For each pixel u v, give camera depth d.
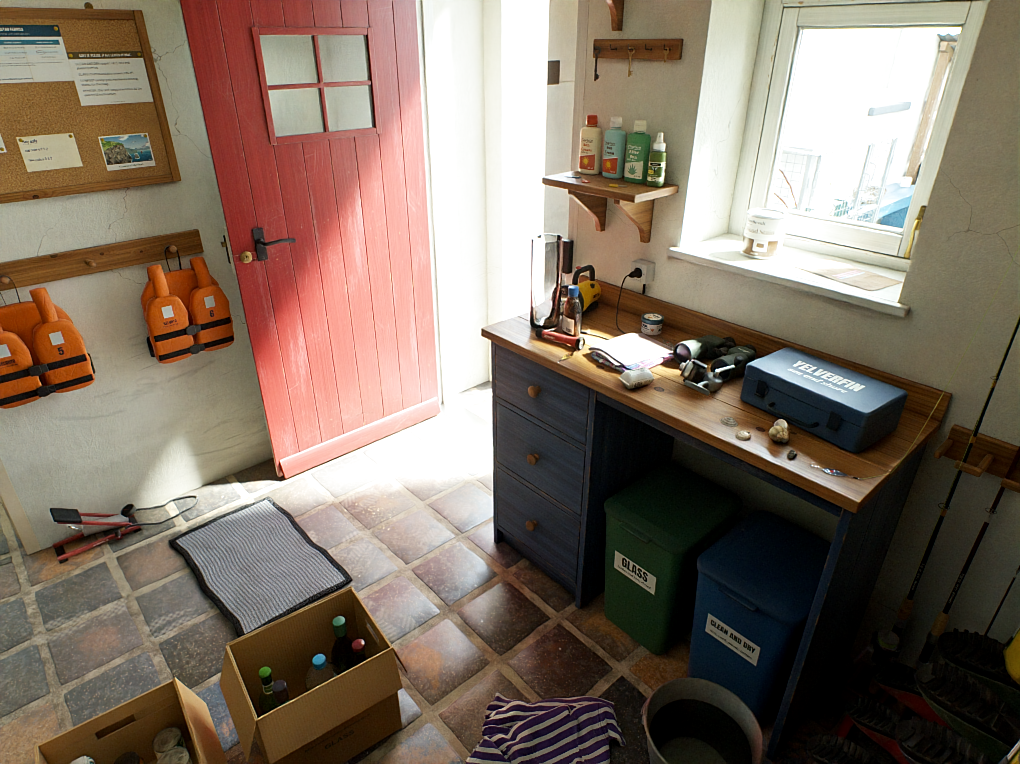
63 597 2.188
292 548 2.382
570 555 2.069
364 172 2.528
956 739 1.194
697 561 1.691
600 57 1.874
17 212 1.992
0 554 2.374
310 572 2.273
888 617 1.767
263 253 2.371
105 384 2.338
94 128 2.036
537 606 2.144
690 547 1.736
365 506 2.608
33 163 1.965
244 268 2.348
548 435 1.956
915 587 1.598
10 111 1.888
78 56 1.946
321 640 1.804
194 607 2.147
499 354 2.015
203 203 2.340
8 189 1.949
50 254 2.078
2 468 2.214
